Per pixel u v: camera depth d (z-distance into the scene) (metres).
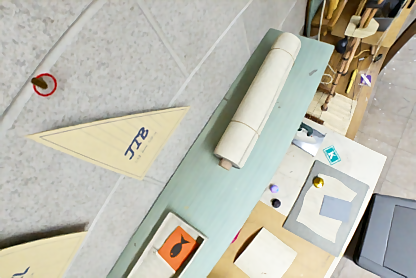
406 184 1.186
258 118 0.381
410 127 1.295
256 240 0.759
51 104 0.185
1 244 0.196
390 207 0.685
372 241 0.686
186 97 0.379
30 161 0.188
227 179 0.418
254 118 0.379
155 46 0.264
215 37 0.360
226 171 0.425
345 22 1.480
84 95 0.214
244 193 0.396
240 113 0.392
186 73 0.349
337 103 0.997
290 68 0.416
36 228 0.225
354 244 0.777
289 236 0.750
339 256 0.651
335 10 0.759
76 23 0.169
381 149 1.321
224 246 0.371
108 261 0.409
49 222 0.239
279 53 0.407
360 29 0.516
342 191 0.724
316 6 0.749
